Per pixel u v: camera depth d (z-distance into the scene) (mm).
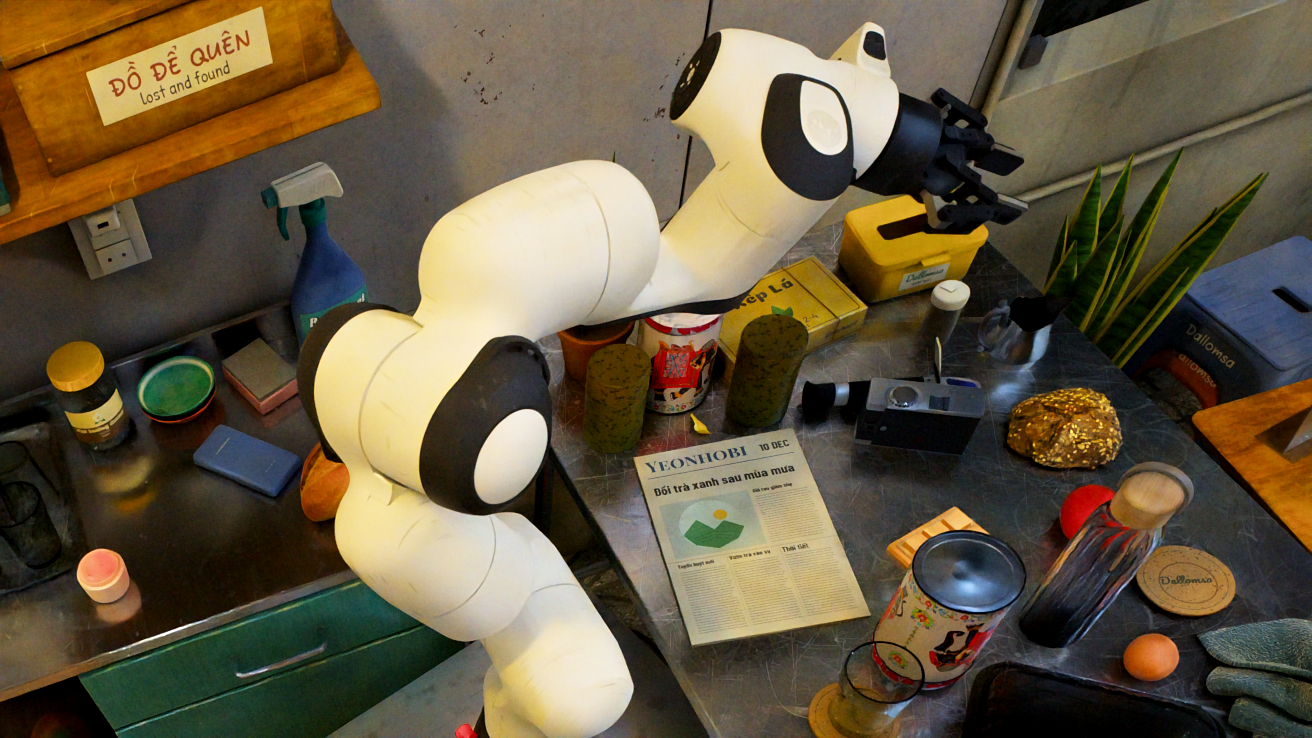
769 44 872
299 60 1005
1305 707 1032
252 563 1338
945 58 1465
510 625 1007
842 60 935
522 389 710
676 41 1341
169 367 1491
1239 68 1616
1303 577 1134
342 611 1365
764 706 1183
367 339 767
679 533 1303
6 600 1387
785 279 1416
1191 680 1106
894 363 1367
